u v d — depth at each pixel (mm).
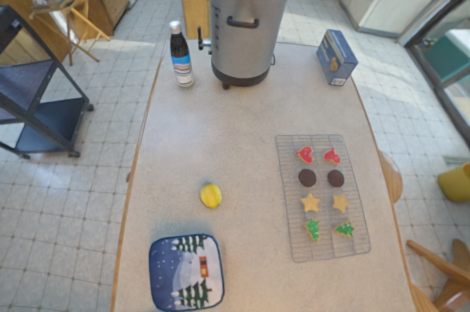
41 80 1165
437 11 1974
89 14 2061
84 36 2254
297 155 656
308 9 2696
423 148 1691
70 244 1340
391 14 2156
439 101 1962
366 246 530
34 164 1614
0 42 897
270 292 489
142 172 631
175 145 671
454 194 1409
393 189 890
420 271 1244
